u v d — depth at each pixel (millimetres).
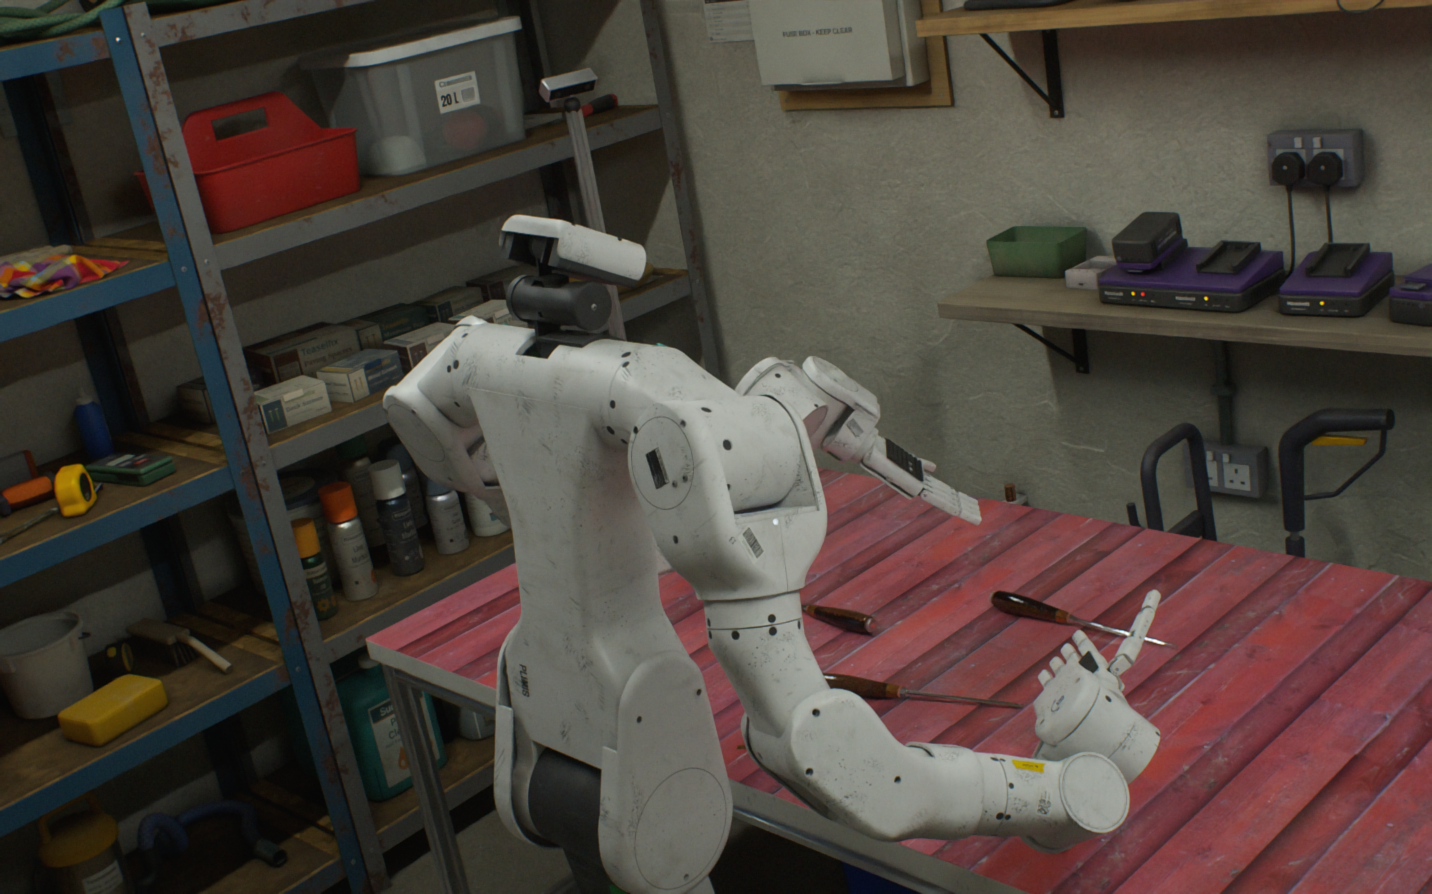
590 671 1636
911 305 3459
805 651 1457
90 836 3033
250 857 3292
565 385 1561
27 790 2781
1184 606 2200
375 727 3363
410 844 3468
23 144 3069
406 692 2559
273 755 3621
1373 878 1612
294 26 3452
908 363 3523
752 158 3616
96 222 3193
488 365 1649
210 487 2941
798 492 1498
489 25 3337
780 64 3311
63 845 3016
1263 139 2802
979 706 2043
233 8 2866
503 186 3897
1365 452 2881
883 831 1448
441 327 3402
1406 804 1715
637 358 1515
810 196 3541
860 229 3479
